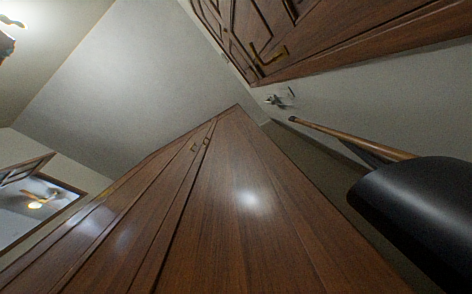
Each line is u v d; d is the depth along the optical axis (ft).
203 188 1.320
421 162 0.684
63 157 8.976
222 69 6.199
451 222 0.494
